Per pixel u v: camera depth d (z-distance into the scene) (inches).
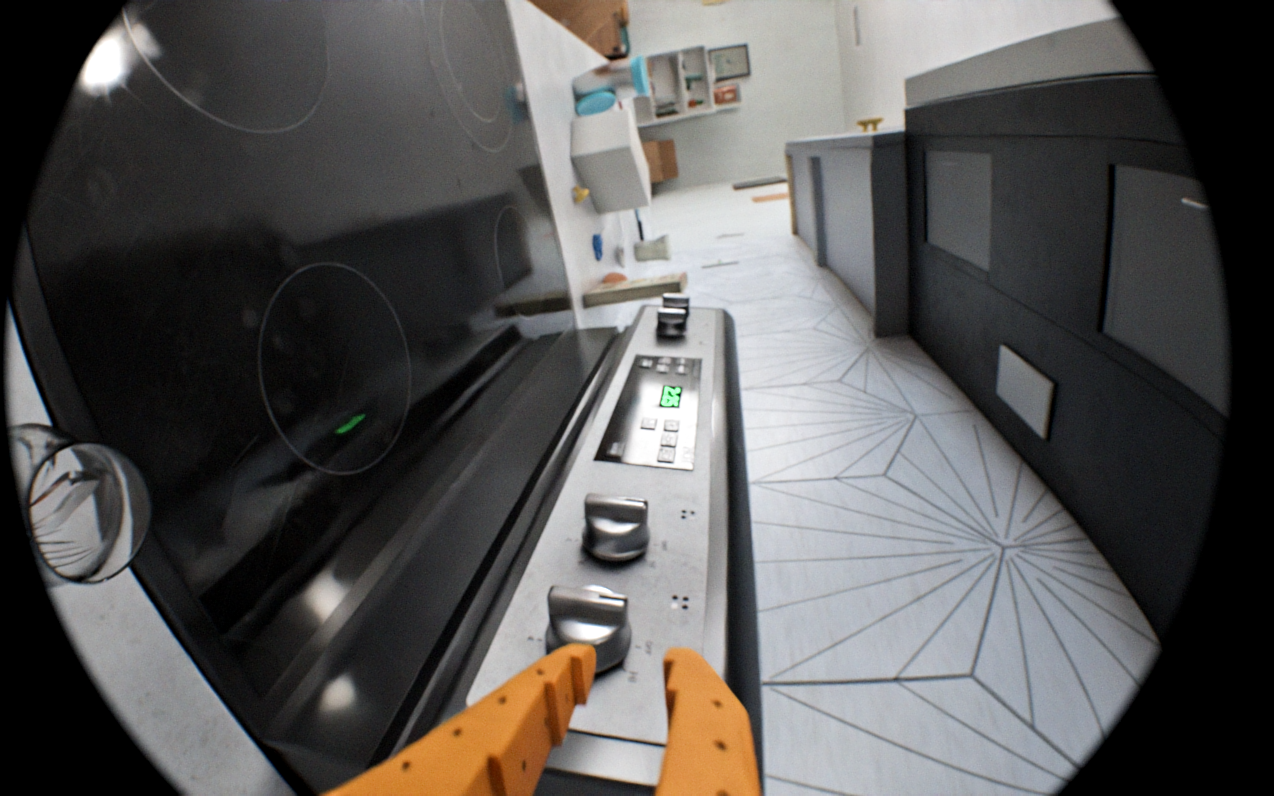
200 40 10.69
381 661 12.60
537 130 33.38
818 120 199.62
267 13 12.70
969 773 10.11
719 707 3.22
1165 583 11.18
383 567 15.78
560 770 8.69
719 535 14.49
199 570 9.97
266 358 12.38
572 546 13.97
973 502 18.29
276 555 11.96
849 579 16.34
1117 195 12.63
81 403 8.12
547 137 35.22
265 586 11.52
